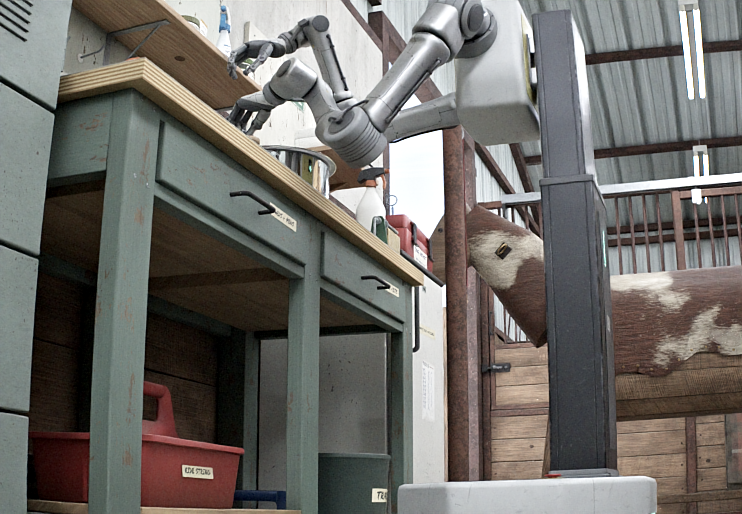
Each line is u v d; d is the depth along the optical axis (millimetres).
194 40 2460
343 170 3425
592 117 8012
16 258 1327
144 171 1493
